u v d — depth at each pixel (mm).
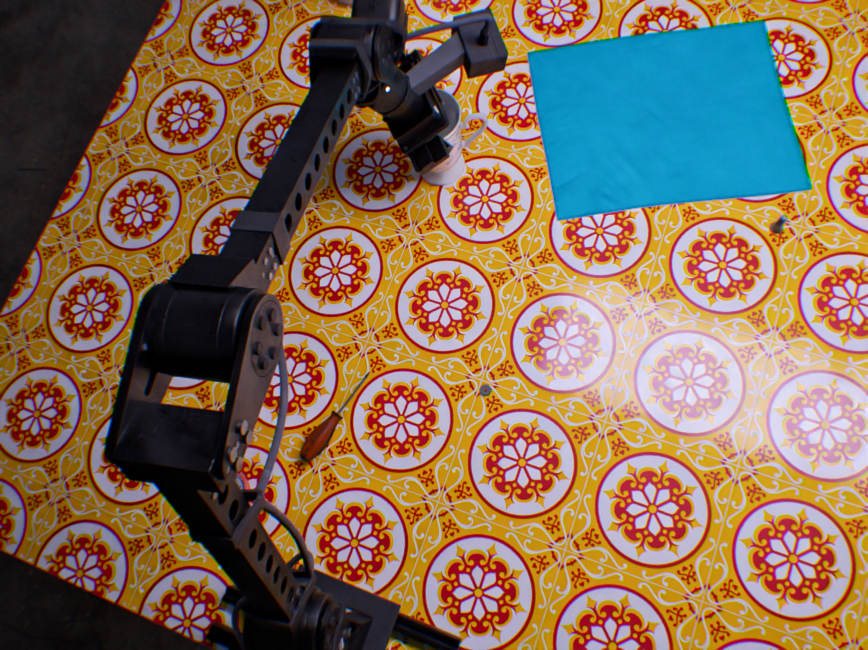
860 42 1065
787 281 979
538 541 926
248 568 598
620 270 1014
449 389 998
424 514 954
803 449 915
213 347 484
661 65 1096
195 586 967
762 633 862
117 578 984
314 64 743
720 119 1058
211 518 522
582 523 925
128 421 486
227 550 572
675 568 895
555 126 1090
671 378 962
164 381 526
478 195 1076
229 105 1181
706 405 946
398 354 1022
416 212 1081
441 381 1002
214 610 954
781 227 997
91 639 1769
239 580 629
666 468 930
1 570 1849
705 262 1001
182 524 993
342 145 1131
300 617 728
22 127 2248
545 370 988
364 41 745
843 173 1011
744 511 903
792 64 1070
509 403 981
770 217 1007
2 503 1037
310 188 636
